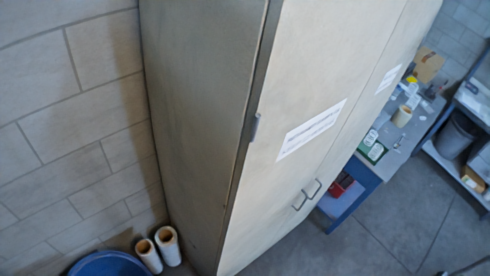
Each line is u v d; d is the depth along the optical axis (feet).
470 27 7.175
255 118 1.319
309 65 1.345
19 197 2.299
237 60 1.250
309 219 6.789
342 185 6.635
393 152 4.941
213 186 2.210
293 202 3.745
